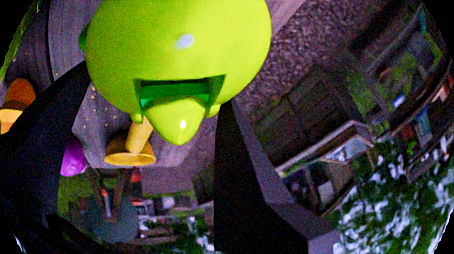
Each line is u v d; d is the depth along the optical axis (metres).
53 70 0.086
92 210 0.929
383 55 0.766
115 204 1.024
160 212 4.372
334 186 6.187
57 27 0.054
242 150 0.071
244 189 0.067
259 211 0.058
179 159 0.387
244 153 0.069
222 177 0.082
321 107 1.317
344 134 1.175
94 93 0.146
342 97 1.227
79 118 0.165
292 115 1.575
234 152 0.076
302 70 1.350
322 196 5.574
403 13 0.493
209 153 2.513
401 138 0.945
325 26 0.906
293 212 0.054
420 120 0.598
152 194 4.191
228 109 0.085
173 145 0.317
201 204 3.255
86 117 0.170
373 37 0.972
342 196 6.080
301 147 1.511
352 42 1.060
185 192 4.869
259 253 0.053
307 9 0.773
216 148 0.090
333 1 0.683
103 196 1.046
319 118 1.341
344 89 1.502
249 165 0.066
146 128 0.166
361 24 0.844
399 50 0.689
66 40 0.073
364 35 0.964
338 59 1.271
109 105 0.173
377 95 0.859
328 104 1.254
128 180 1.729
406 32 0.471
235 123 0.077
